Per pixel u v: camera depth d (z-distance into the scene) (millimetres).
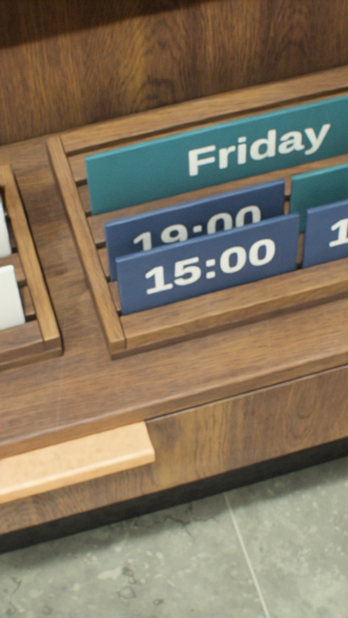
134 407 860
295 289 877
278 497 1748
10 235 902
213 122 958
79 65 936
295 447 1007
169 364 878
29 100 951
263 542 1712
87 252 894
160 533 1720
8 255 893
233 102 968
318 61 1016
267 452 998
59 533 1700
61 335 890
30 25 884
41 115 970
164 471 968
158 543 1712
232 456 984
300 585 1679
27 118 968
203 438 938
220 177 923
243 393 899
